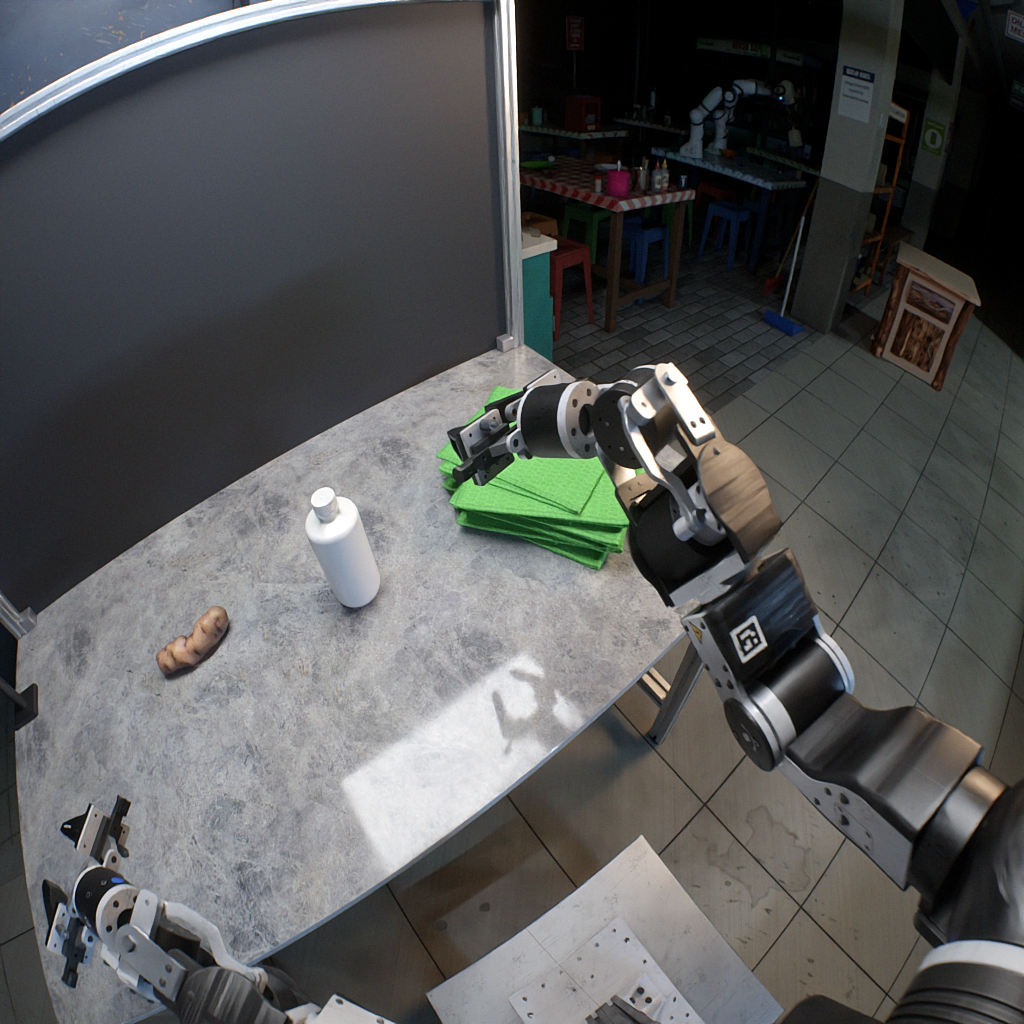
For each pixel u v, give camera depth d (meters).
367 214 0.739
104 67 0.329
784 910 0.959
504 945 0.634
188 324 0.637
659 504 0.337
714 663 0.310
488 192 0.857
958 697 1.256
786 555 0.291
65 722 0.511
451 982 0.593
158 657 0.561
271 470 0.855
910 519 1.802
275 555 0.723
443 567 0.703
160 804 0.461
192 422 0.723
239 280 0.659
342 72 0.567
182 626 0.635
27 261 0.401
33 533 0.578
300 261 0.711
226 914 0.390
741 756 1.255
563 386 0.379
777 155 4.113
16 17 0.240
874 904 0.910
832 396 2.395
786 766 0.277
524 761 0.524
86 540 0.664
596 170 2.757
